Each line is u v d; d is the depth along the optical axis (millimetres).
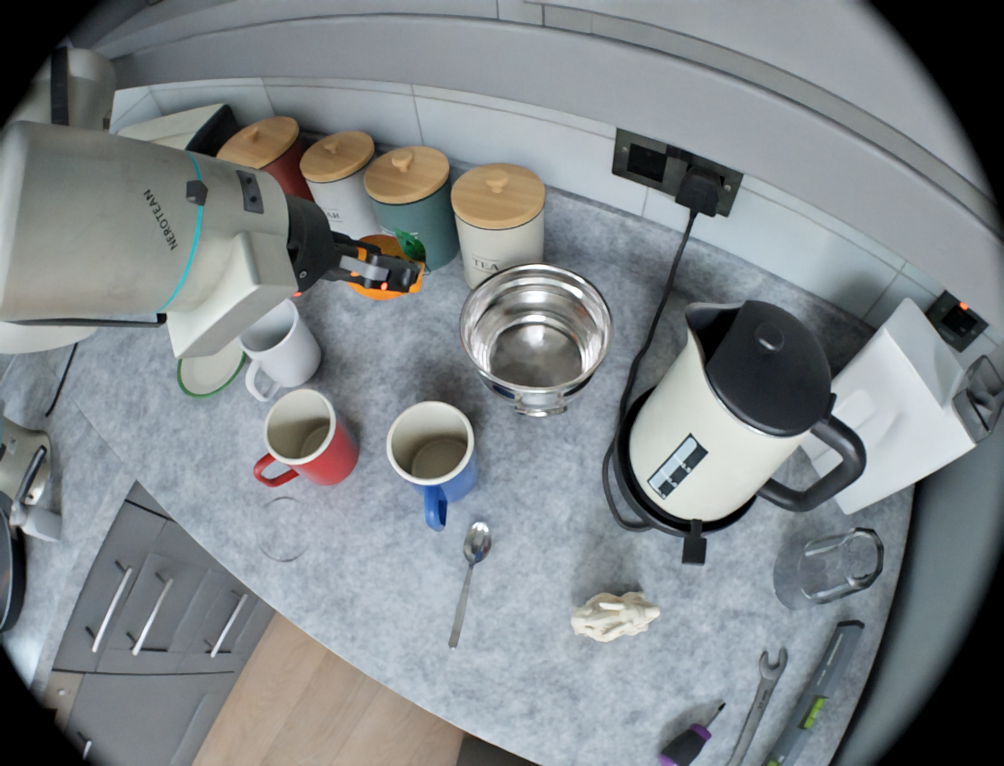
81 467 576
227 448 572
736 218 480
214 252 226
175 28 197
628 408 554
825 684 346
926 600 354
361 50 175
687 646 426
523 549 493
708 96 126
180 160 198
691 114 136
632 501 482
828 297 482
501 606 468
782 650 400
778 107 114
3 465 477
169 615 789
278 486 511
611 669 426
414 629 462
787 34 80
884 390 344
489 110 531
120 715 660
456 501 523
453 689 430
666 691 407
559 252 666
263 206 252
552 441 545
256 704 1167
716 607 441
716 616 437
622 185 535
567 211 605
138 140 179
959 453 267
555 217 626
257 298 245
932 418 292
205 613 898
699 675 409
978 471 344
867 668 367
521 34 140
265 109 706
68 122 181
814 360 318
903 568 439
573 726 401
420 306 643
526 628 455
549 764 383
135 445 585
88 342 692
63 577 492
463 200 524
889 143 98
